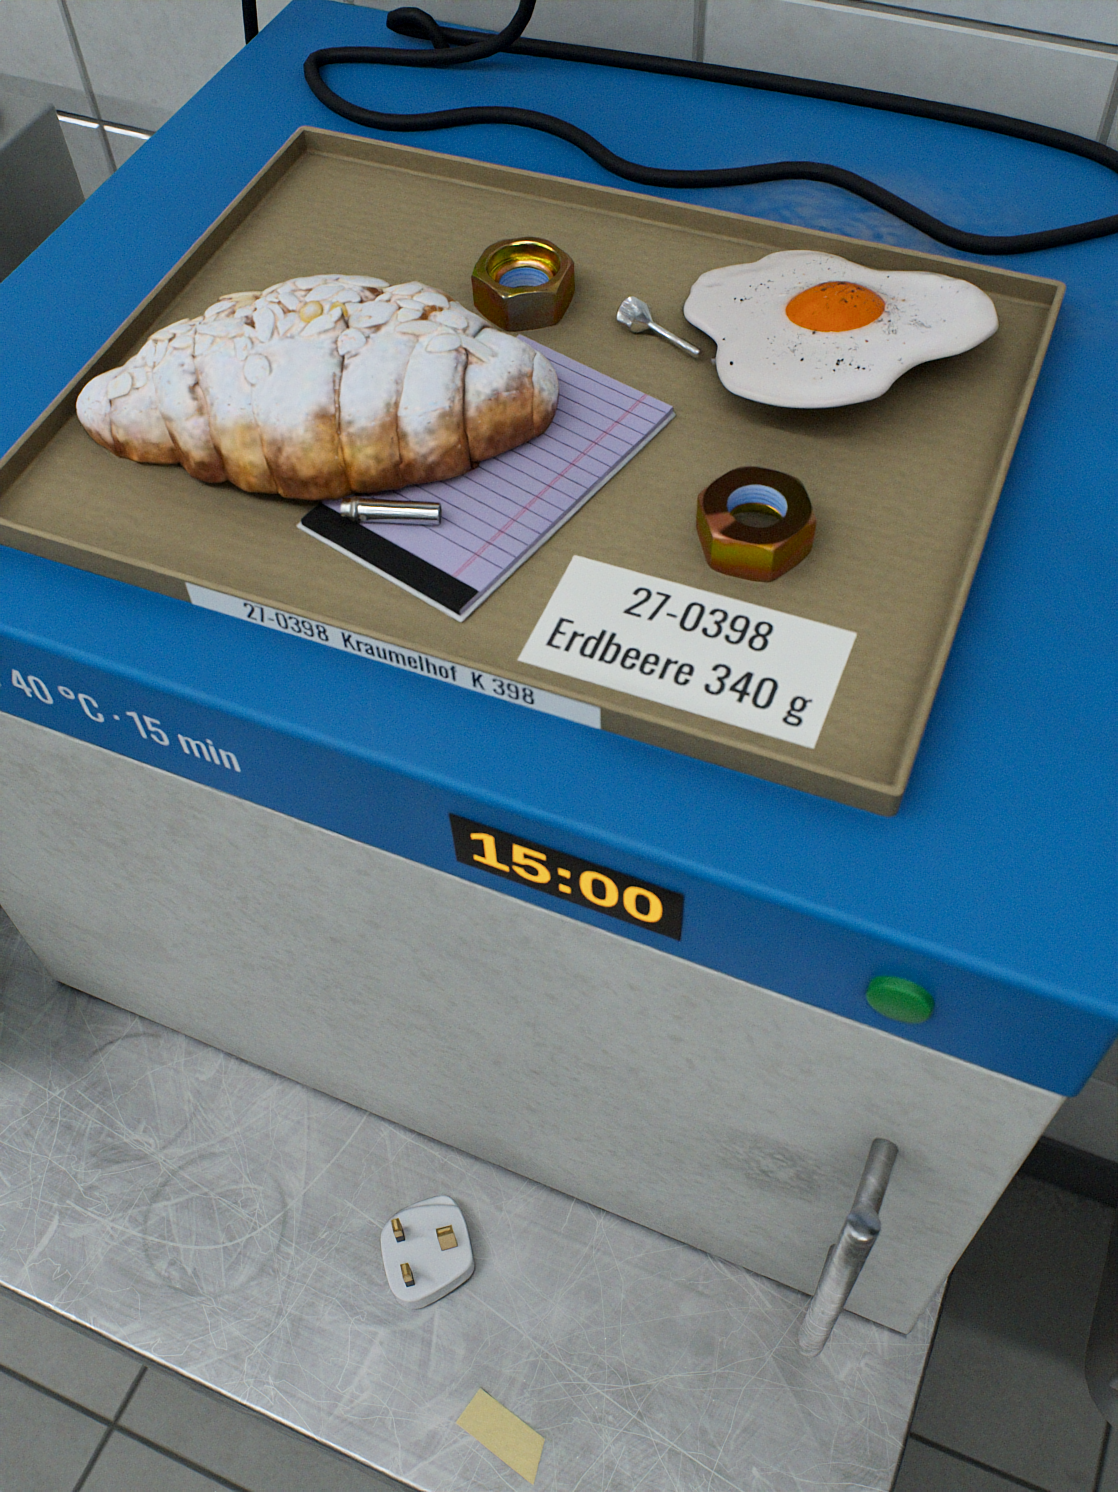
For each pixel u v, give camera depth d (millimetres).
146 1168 749
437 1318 700
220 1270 717
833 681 461
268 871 563
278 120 671
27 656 498
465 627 480
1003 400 536
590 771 448
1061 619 477
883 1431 663
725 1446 662
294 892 568
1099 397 539
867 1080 491
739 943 449
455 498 510
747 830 433
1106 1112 1365
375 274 594
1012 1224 1503
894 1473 653
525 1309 701
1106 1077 1315
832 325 531
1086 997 398
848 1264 509
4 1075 782
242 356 497
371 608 487
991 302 541
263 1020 711
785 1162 577
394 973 592
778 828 433
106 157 935
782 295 558
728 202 620
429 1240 705
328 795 486
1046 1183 1527
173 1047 788
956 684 462
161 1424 1419
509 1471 659
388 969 591
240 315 512
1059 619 477
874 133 647
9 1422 1424
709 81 677
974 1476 1365
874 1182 511
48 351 578
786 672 464
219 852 568
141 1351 696
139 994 764
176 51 844
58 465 534
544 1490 654
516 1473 658
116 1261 721
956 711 456
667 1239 718
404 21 693
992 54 656
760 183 627
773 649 469
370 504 498
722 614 479
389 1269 697
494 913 509
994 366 547
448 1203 718
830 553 494
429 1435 669
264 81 691
